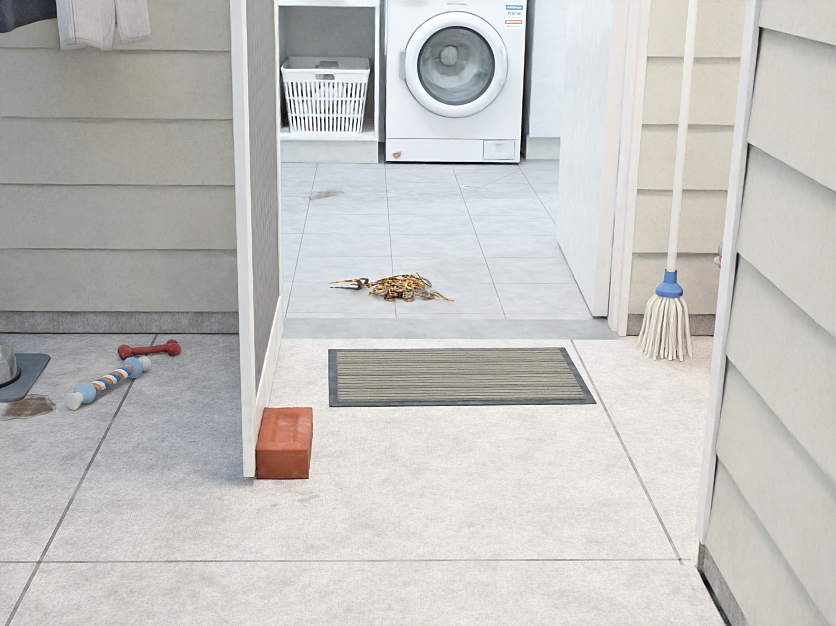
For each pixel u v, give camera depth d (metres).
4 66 2.919
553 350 3.045
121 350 2.922
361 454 2.439
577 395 2.745
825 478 1.488
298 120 5.374
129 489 2.270
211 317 3.133
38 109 2.947
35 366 2.877
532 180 5.139
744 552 1.790
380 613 1.875
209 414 2.624
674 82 2.993
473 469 2.381
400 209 4.566
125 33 2.619
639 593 1.946
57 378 2.815
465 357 2.979
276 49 2.852
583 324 3.255
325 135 5.383
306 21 5.794
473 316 3.321
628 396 2.770
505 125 5.394
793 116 1.590
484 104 5.318
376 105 5.323
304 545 2.077
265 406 2.554
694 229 3.107
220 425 2.568
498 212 4.547
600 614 1.884
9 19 2.385
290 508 2.208
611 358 3.014
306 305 3.390
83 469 2.350
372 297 3.475
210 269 3.092
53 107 2.947
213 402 2.691
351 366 2.900
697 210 3.096
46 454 2.413
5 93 2.935
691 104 3.008
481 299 3.475
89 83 2.937
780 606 1.635
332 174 5.187
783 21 1.621
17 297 3.090
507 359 2.971
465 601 1.913
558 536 2.124
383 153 5.690
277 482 2.310
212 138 2.991
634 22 2.963
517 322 3.261
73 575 1.968
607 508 2.230
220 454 2.427
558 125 5.499
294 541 2.090
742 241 1.794
